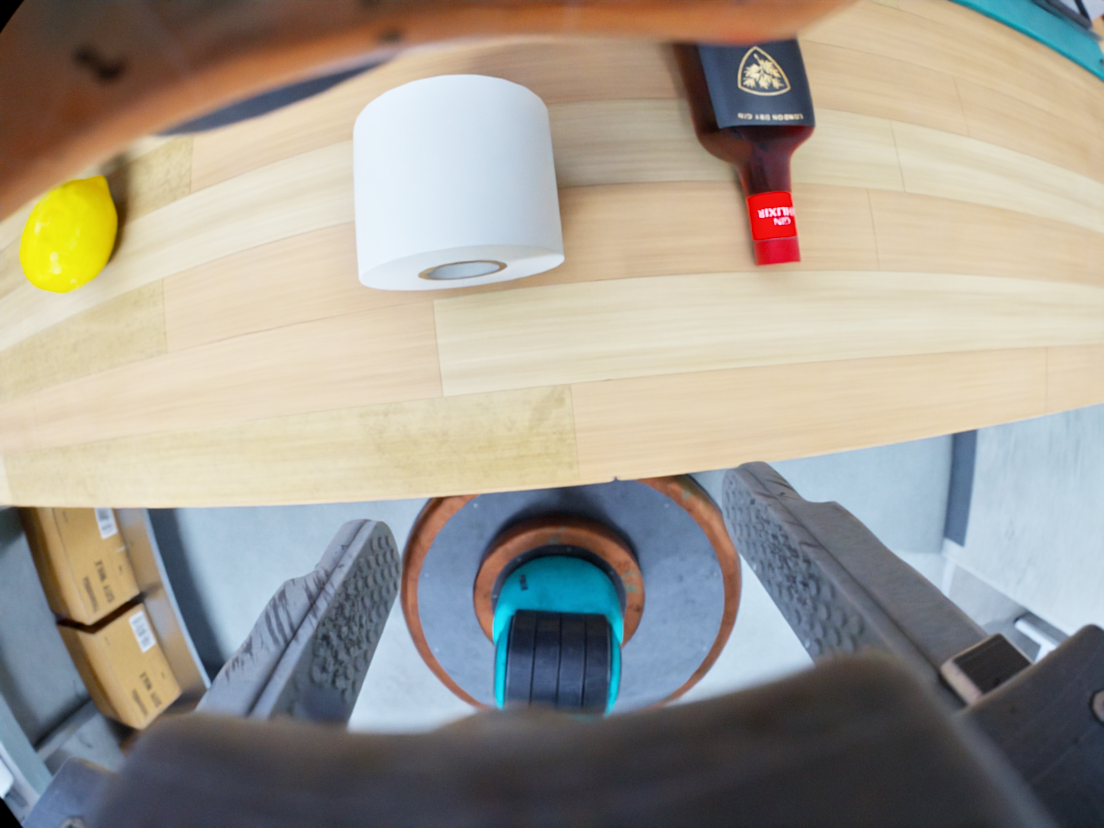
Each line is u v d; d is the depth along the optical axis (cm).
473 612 70.7
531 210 13.0
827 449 20.2
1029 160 17.5
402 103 11.4
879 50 17.0
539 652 45.3
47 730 66.1
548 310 19.3
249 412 19.9
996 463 94.1
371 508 114.4
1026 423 82.4
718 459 20.2
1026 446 82.6
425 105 11.3
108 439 20.1
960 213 18.3
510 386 19.7
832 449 20.2
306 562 116.9
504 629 48.9
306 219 18.6
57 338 19.1
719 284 19.1
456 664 72.3
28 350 19.2
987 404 19.8
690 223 18.7
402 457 20.2
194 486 20.5
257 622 6.6
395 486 20.4
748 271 19.0
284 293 19.1
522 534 63.7
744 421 19.9
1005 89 16.8
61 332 19.1
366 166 12.3
